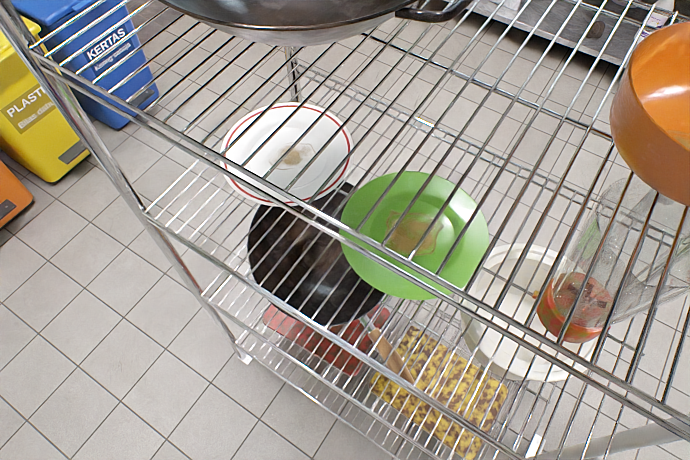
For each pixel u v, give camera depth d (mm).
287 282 1036
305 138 843
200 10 460
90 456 1399
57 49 492
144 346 1568
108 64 1813
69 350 1563
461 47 2324
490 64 2260
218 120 2086
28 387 1503
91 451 1406
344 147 813
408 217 756
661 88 429
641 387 1490
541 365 843
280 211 1045
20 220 1825
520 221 1808
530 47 2321
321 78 2218
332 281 1083
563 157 1966
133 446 1413
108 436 1427
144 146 2012
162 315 1623
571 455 1080
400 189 770
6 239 1782
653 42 389
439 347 1366
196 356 1550
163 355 1552
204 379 1512
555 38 494
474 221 734
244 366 1532
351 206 749
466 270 691
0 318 1622
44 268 1718
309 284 1065
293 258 1073
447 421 1263
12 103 1572
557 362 346
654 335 1576
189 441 1419
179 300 1651
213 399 1480
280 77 2223
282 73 2237
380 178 776
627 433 865
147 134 2047
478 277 931
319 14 512
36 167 1785
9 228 1807
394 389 1306
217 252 1747
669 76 425
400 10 383
